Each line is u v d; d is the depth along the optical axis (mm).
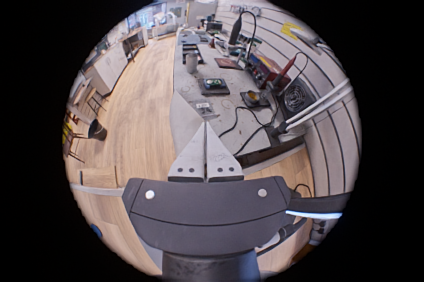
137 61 1582
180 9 1444
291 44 241
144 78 1374
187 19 710
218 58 402
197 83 322
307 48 167
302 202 72
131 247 113
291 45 241
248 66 368
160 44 2059
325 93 199
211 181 71
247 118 302
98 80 693
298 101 262
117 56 918
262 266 134
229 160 83
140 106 1172
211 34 599
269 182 58
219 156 87
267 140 288
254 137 283
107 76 854
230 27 607
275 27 238
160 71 1482
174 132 256
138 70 1447
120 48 882
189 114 207
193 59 279
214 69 371
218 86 318
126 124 1048
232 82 355
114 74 1053
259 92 347
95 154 784
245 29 463
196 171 71
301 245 165
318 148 294
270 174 294
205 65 374
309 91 209
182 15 1838
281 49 317
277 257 153
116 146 925
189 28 756
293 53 263
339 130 167
